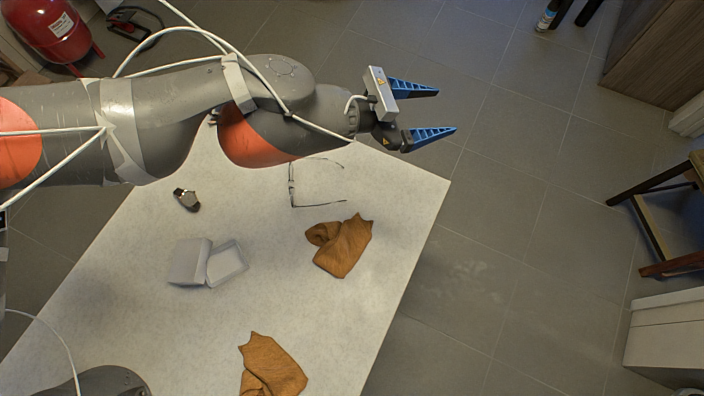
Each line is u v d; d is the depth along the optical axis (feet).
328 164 3.492
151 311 3.010
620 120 6.780
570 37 7.475
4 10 5.713
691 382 4.612
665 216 6.121
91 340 2.929
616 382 5.232
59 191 6.223
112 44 7.349
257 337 2.924
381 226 3.277
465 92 6.983
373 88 1.943
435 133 2.181
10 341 5.382
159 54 7.266
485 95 6.963
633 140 6.633
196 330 2.960
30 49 6.805
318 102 1.821
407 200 3.366
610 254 5.888
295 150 1.839
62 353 2.894
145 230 3.253
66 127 1.406
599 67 7.209
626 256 5.878
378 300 3.050
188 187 3.401
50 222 6.029
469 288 5.687
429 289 5.679
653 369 4.829
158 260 3.159
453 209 6.145
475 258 5.854
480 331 5.465
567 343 5.413
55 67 7.140
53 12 5.850
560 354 5.359
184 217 3.297
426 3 7.784
